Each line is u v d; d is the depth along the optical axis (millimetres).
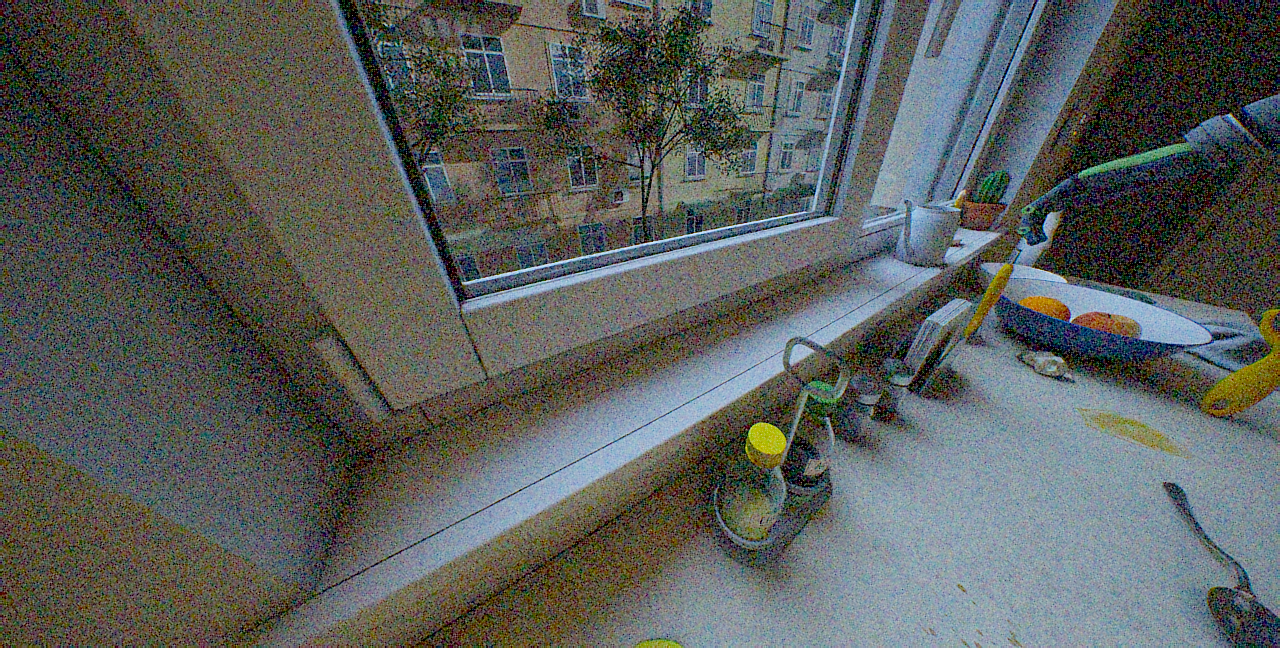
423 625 206
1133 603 209
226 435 134
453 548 169
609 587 239
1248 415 350
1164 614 203
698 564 252
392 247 169
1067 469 306
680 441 246
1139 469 300
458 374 222
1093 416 364
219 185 135
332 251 155
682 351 339
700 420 251
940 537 259
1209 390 391
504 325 226
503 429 247
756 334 364
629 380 299
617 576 246
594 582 243
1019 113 714
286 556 143
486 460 221
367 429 219
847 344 461
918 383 432
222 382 139
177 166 126
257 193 131
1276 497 265
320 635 136
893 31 328
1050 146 767
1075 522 261
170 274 130
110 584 102
